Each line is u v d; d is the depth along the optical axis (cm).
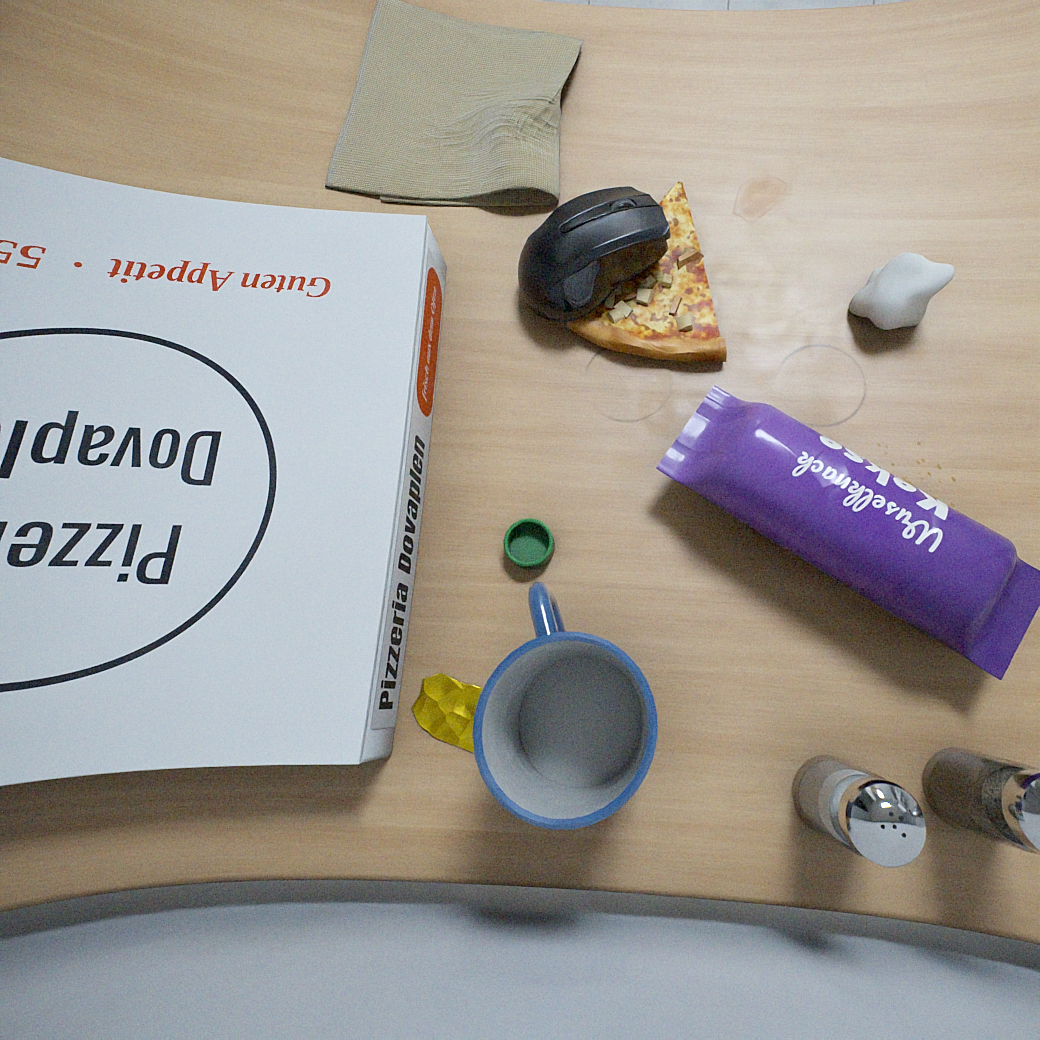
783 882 34.8
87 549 35.0
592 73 48.8
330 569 34.7
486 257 45.0
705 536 39.7
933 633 34.7
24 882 35.5
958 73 48.3
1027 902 34.7
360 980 27.8
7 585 34.6
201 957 31.0
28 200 40.1
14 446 36.5
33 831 36.0
